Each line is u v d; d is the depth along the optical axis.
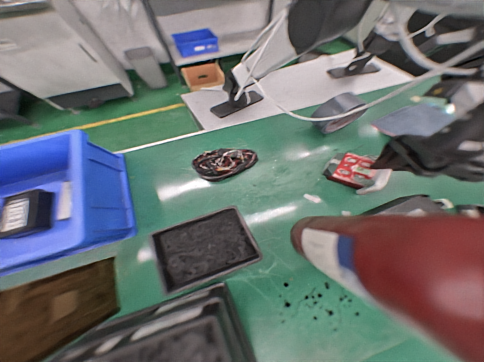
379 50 0.492
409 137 0.218
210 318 0.165
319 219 0.226
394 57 1.594
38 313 0.183
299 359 0.217
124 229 0.280
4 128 1.528
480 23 0.250
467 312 0.064
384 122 0.397
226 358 0.151
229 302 0.235
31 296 0.186
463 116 0.168
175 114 1.538
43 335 0.178
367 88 0.557
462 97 0.188
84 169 0.244
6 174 0.322
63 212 0.282
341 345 0.222
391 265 0.091
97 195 0.260
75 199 0.215
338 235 0.150
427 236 0.086
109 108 1.611
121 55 1.549
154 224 0.308
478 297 0.063
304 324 0.234
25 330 0.171
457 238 0.078
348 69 0.588
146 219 0.313
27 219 0.278
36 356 0.169
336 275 0.150
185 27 1.491
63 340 0.188
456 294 0.067
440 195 0.316
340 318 0.235
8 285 0.269
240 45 1.545
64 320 0.196
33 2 0.822
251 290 0.255
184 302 0.225
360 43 0.480
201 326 0.176
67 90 1.323
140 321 0.204
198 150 0.387
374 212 0.274
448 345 0.069
